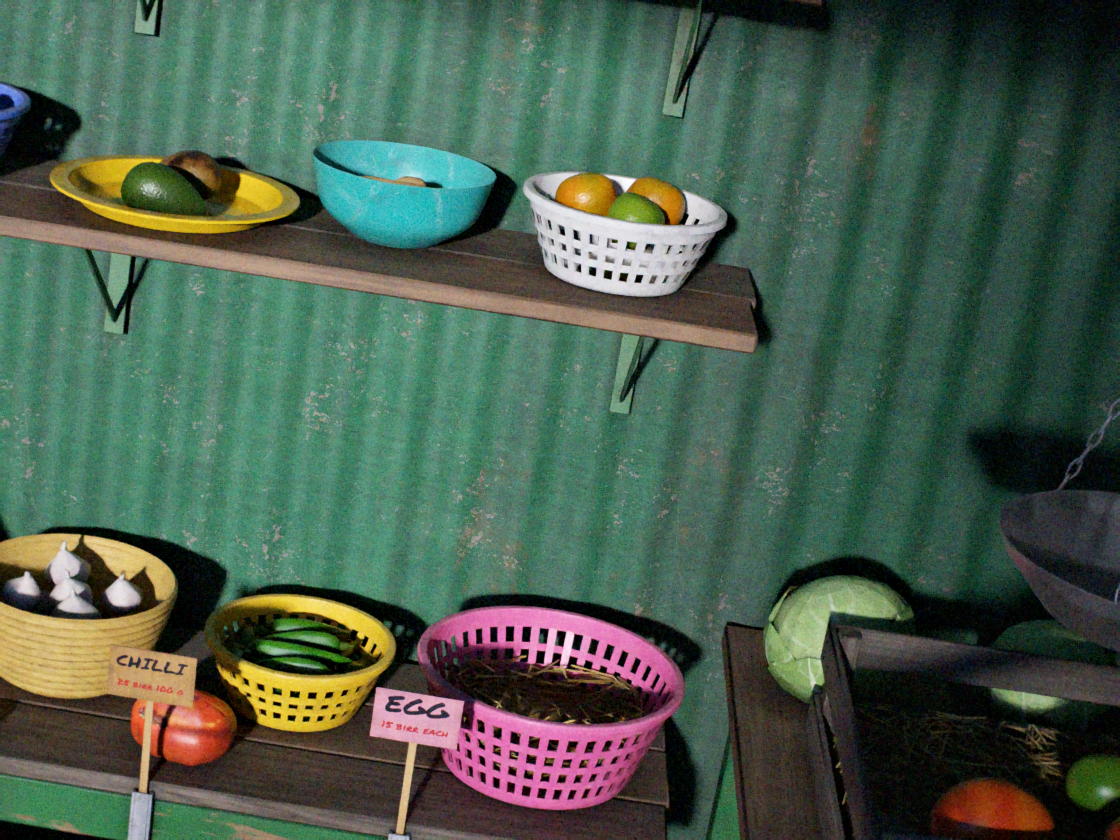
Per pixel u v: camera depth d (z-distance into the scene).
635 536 2.571
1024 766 2.156
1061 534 1.682
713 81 2.394
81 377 2.531
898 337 2.484
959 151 2.414
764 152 2.420
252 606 2.510
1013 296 2.459
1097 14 2.352
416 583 2.609
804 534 2.571
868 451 2.528
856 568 2.582
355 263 2.213
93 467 2.571
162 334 2.511
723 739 2.654
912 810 2.028
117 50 2.403
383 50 2.394
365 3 2.385
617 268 2.223
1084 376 2.490
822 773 2.134
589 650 2.630
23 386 2.536
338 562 2.601
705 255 2.457
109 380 2.538
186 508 2.583
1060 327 2.474
